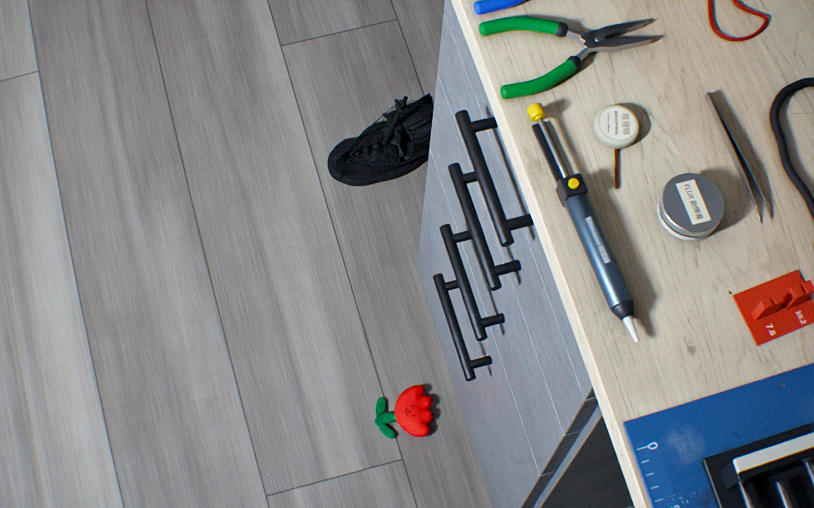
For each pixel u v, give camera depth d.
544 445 1.187
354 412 1.658
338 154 1.734
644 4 1.024
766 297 0.917
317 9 1.918
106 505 1.594
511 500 1.438
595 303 0.913
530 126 0.972
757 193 0.955
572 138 0.969
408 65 1.881
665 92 0.989
